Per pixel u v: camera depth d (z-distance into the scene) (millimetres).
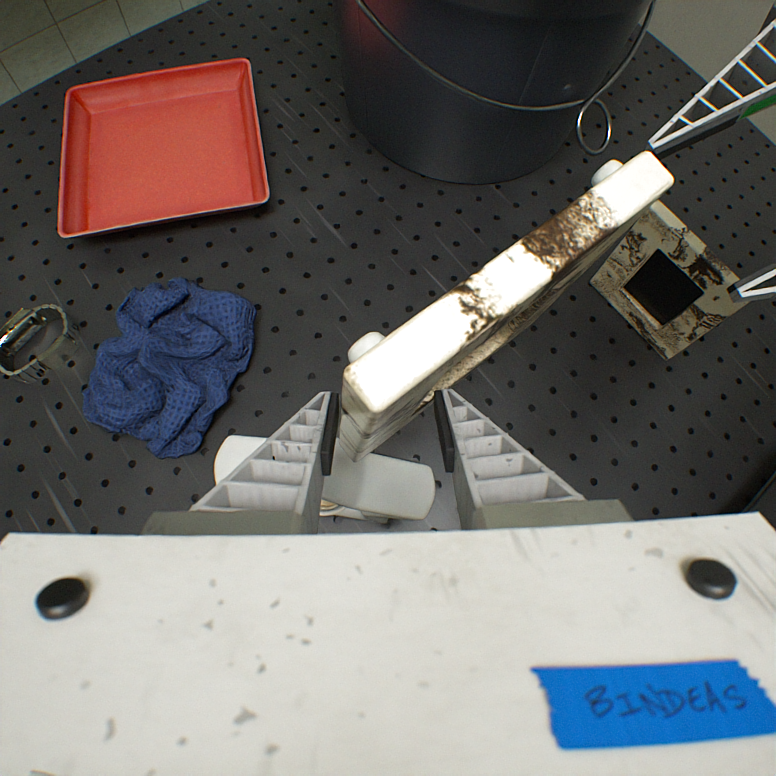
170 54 526
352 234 470
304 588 64
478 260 471
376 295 454
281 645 56
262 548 70
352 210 478
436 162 469
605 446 428
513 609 60
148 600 62
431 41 344
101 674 52
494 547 70
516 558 68
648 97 555
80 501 394
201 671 53
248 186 469
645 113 546
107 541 71
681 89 565
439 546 70
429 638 57
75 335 415
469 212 486
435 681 52
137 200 457
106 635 57
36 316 409
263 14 552
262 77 522
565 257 117
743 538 69
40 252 445
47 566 66
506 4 298
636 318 451
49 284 437
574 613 59
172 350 395
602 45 351
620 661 53
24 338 414
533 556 68
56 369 414
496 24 317
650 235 381
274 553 69
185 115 490
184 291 423
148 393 390
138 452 400
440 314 111
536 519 89
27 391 408
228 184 468
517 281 115
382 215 479
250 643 56
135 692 50
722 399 455
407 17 334
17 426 398
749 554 66
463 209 487
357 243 468
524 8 300
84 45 827
